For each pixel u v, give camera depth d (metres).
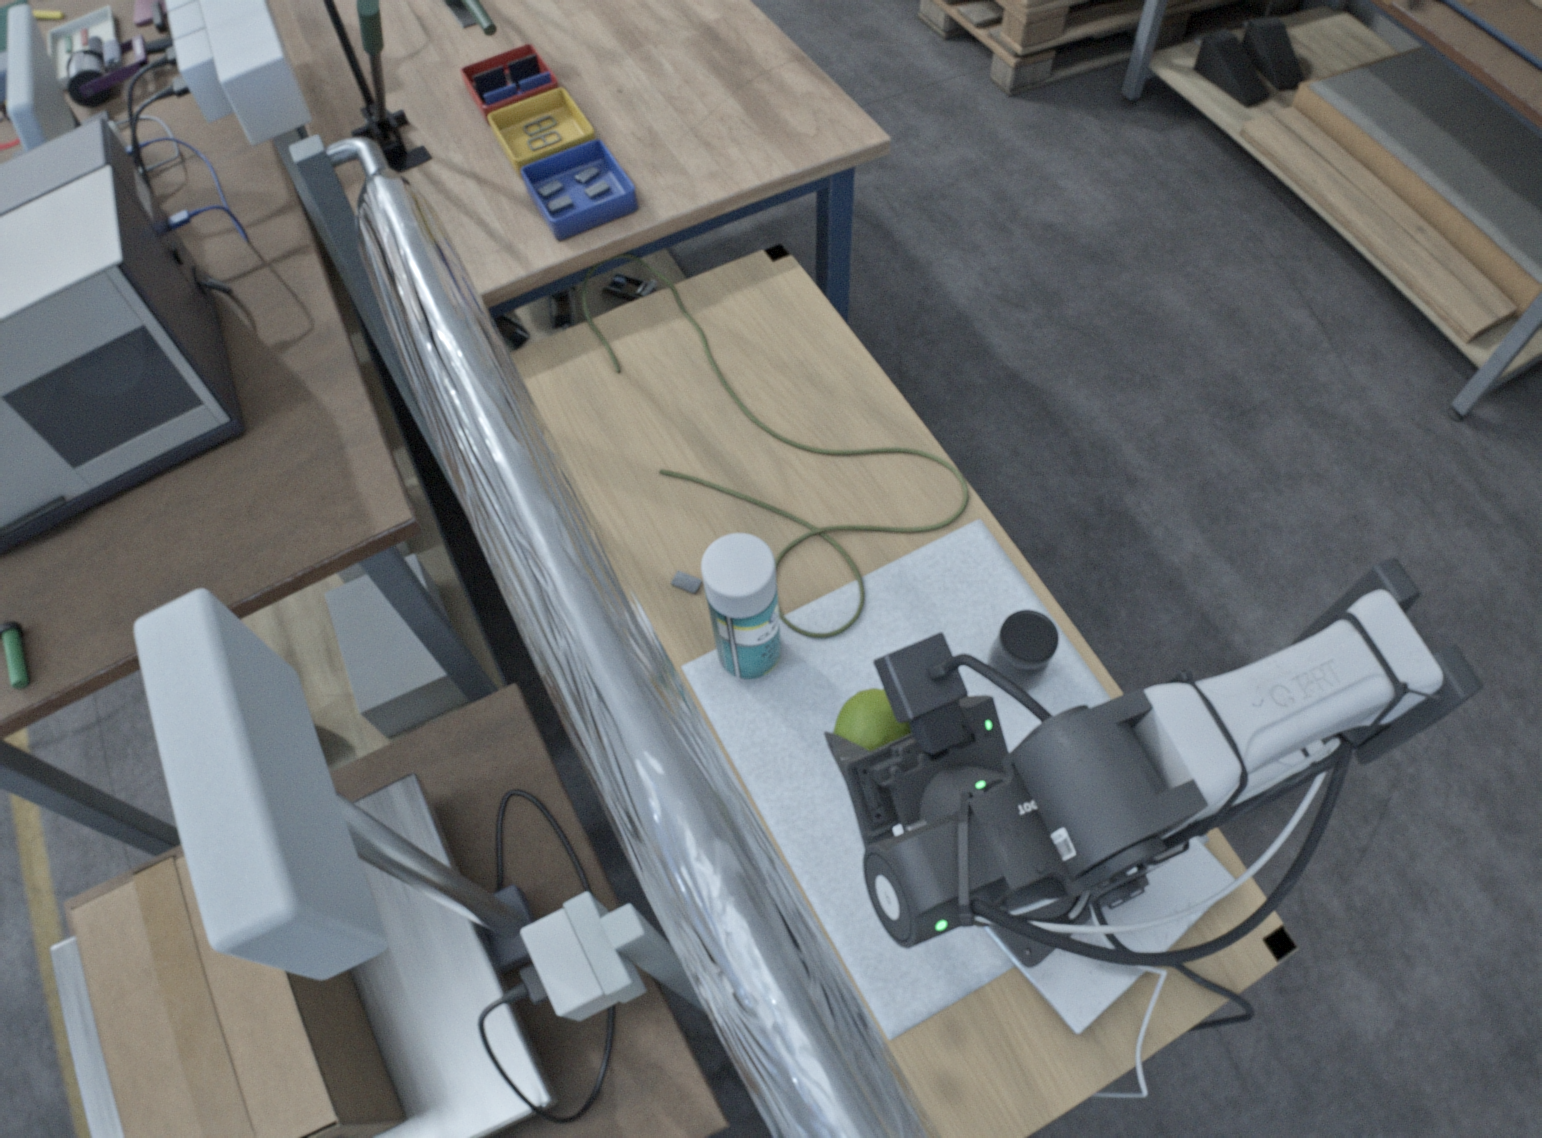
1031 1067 0.806
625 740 0.578
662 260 2.137
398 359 1.071
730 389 1.150
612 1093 1.040
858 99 2.680
